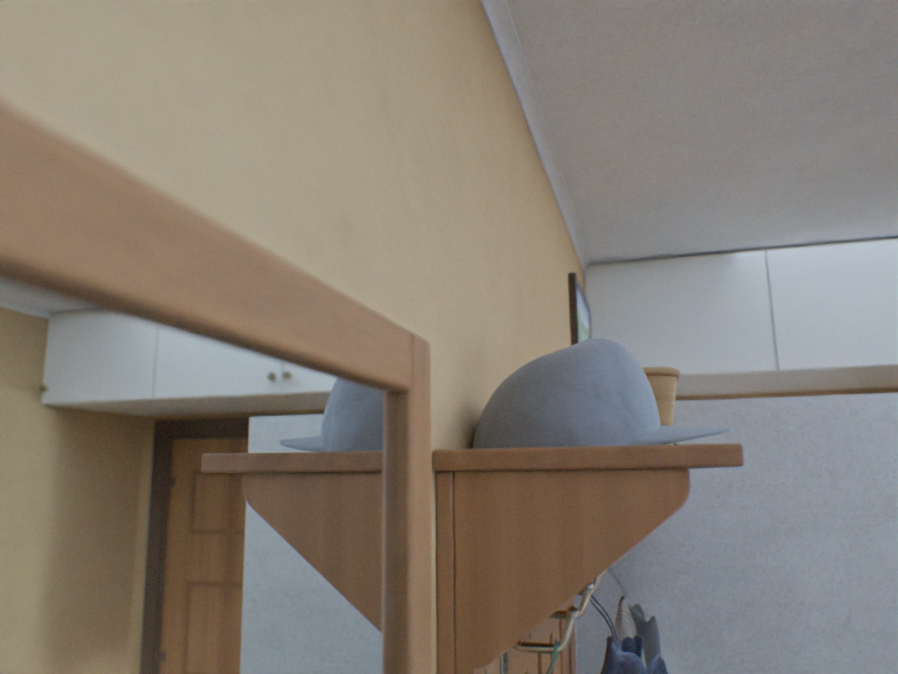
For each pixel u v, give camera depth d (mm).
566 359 668
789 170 1523
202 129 311
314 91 424
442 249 673
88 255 213
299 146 401
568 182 1581
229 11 338
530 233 1206
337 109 455
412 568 476
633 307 2126
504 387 690
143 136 273
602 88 1191
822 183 1593
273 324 318
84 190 213
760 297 2028
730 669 1320
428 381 532
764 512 1356
